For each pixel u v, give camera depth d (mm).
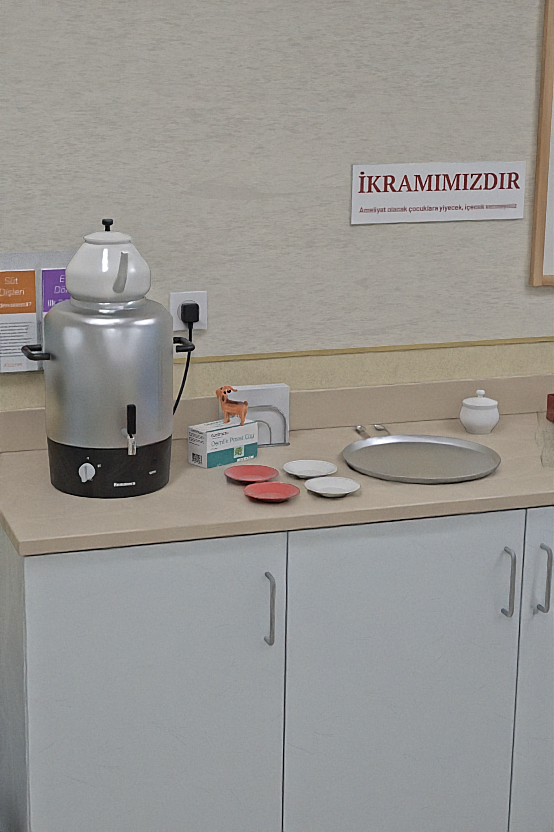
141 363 3124
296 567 3138
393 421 3761
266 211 3557
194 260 3530
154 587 3051
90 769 3098
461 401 3806
